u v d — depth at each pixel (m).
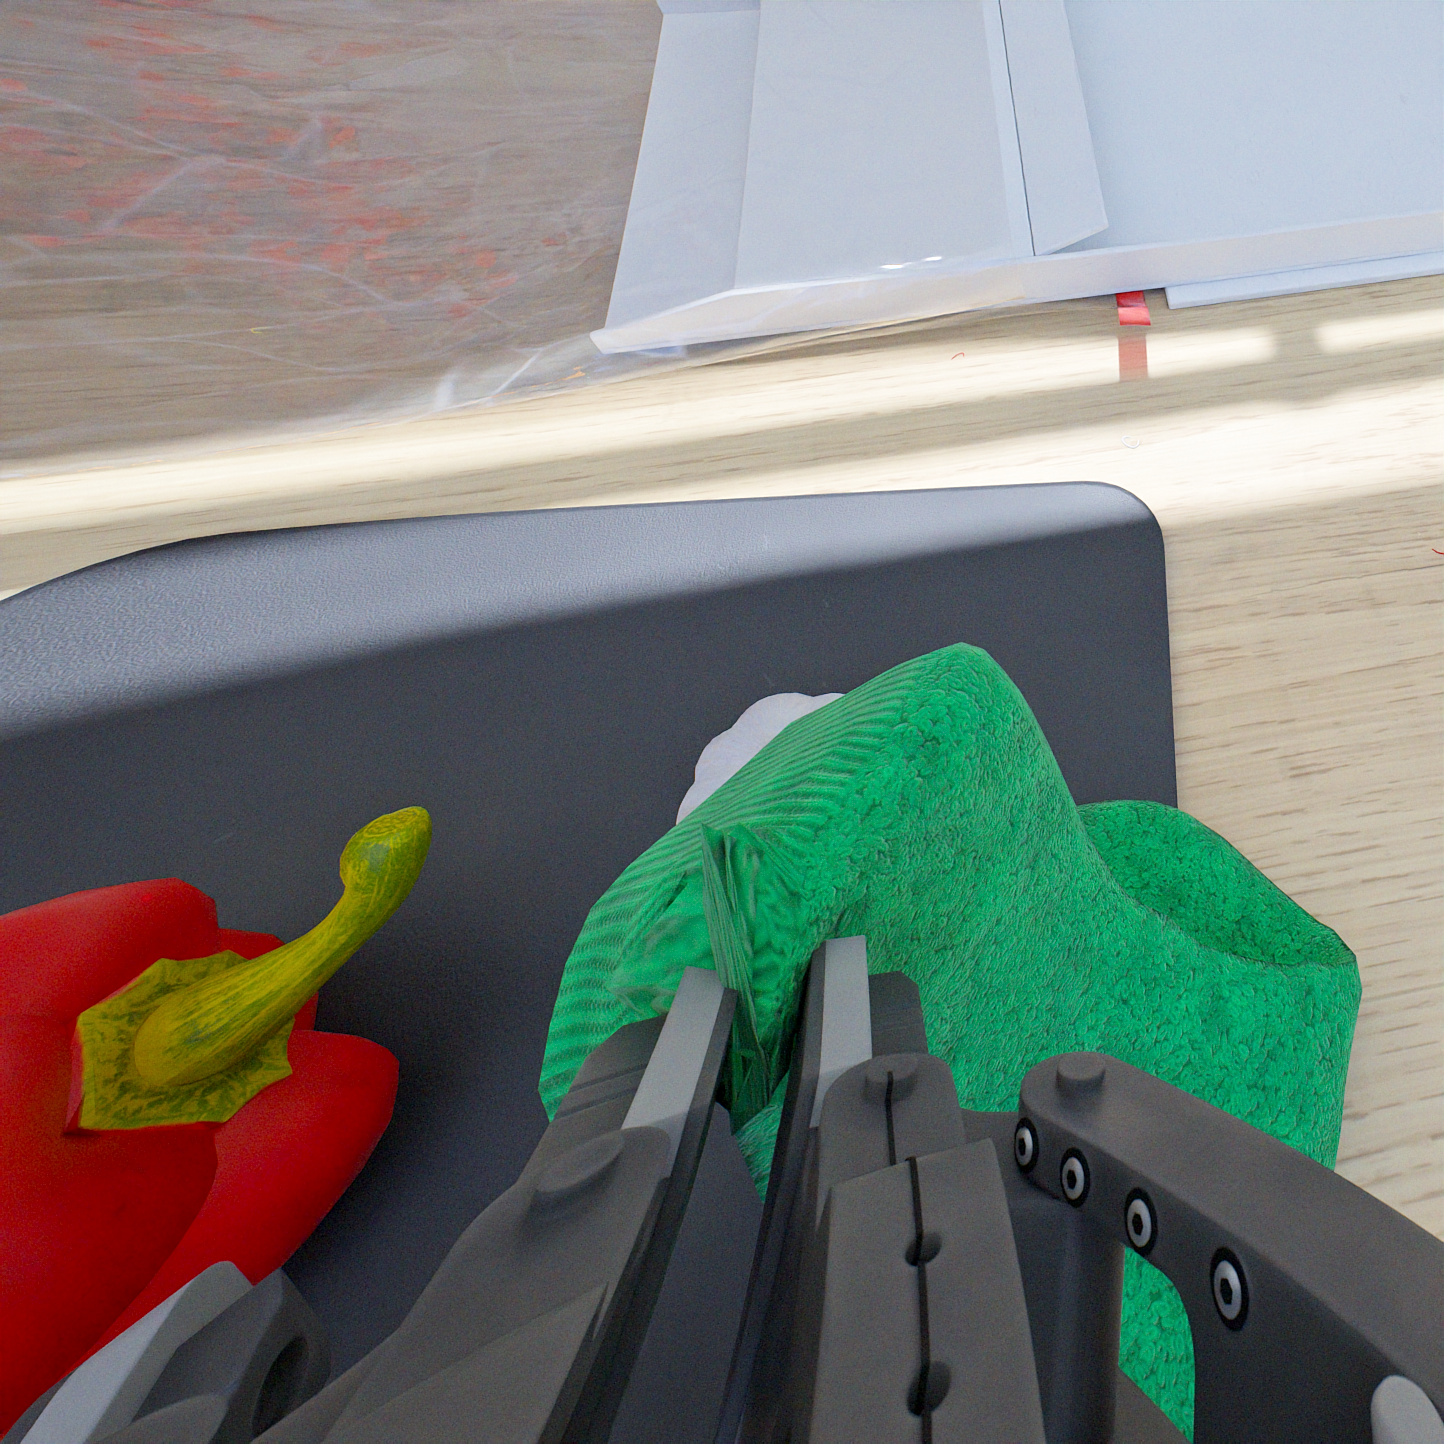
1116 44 0.471
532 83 0.451
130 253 0.383
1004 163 0.389
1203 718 0.288
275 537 0.315
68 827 0.276
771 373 0.359
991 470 0.337
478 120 0.435
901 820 0.152
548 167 0.420
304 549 0.313
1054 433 0.346
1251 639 0.303
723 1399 0.109
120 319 0.367
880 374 0.360
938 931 0.162
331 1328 0.228
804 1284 0.088
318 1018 0.250
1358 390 0.361
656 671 0.290
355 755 0.279
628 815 0.268
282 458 0.336
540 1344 0.077
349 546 0.313
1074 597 0.305
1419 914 0.261
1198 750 0.283
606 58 0.463
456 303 0.375
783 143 0.392
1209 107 0.445
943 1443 0.067
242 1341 0.161
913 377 0.360
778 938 0.132
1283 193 0.412
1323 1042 0.221
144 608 0.304
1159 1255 0.091
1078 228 0.358
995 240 0.364
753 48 0.460
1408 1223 0.091
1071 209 0.364
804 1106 0.109
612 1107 0.116
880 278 0.351
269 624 0.300
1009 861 0.176
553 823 0.267
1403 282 0.393
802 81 0.415
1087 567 0.311
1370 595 0.312
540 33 0.471
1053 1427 0.096
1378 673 0.298
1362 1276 0.085
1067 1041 0.194
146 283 0.376
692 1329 0.221
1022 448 0.342
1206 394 0.358
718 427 0.345
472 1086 0.241
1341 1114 0.222
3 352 0.359
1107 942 0.203
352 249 0.389
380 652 0.294
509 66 0.456
